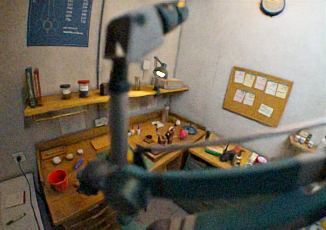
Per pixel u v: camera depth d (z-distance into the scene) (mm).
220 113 1408
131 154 873
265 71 1019
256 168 203
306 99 814
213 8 1184
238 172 213
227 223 238
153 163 967
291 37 793
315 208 127
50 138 854
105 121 1170
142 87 1289
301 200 155
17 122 637
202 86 1492
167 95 1673
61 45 715
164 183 275
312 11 604
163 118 1600
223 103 1364
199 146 284
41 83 703
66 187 607
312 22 635
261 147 1155
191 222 306
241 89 1196
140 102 1465
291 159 182
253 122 1181
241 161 1054
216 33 1243
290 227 150
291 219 148
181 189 266
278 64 927
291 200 171
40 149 788
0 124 547
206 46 1353
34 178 801
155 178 276
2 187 546
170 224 360
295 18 721
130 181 276
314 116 782
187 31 1459
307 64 757
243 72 1150
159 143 1090
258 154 1171
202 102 1533
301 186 174
